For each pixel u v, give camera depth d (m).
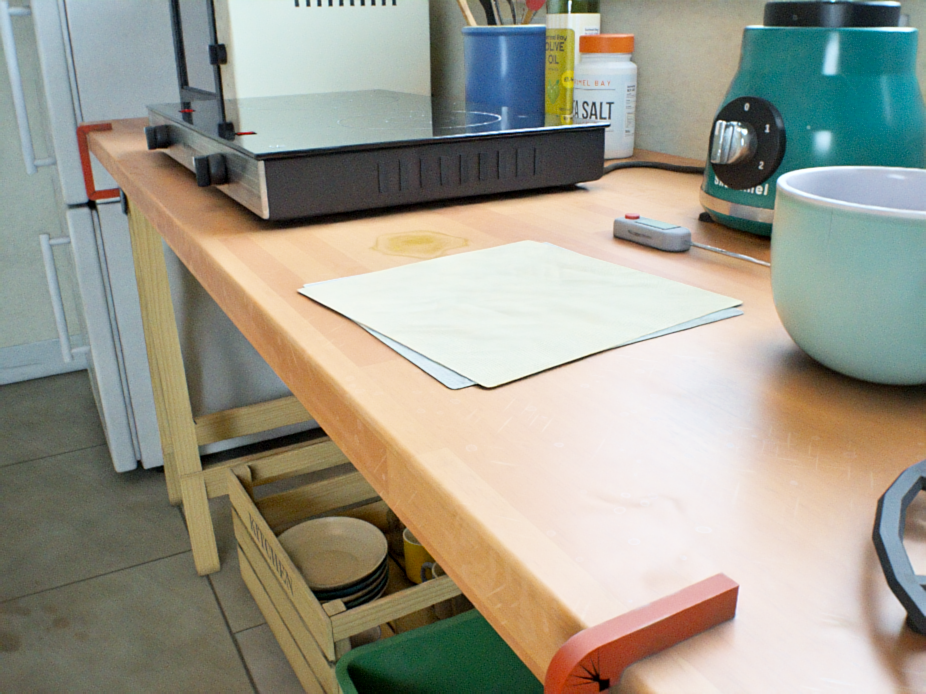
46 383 2.562
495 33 1.115
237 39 1.222
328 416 0.416
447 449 0.332
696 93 1.028
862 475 0.306
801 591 0.245
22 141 1.664
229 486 1.533
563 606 0.242
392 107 0.992
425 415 0.361
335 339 0.450
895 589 0.222
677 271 0.559
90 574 1.653
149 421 1.943
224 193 0.783
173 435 1.573
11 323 2.523
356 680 1.100
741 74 0.631
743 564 0.258
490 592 0.282
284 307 0.502
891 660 0.216
